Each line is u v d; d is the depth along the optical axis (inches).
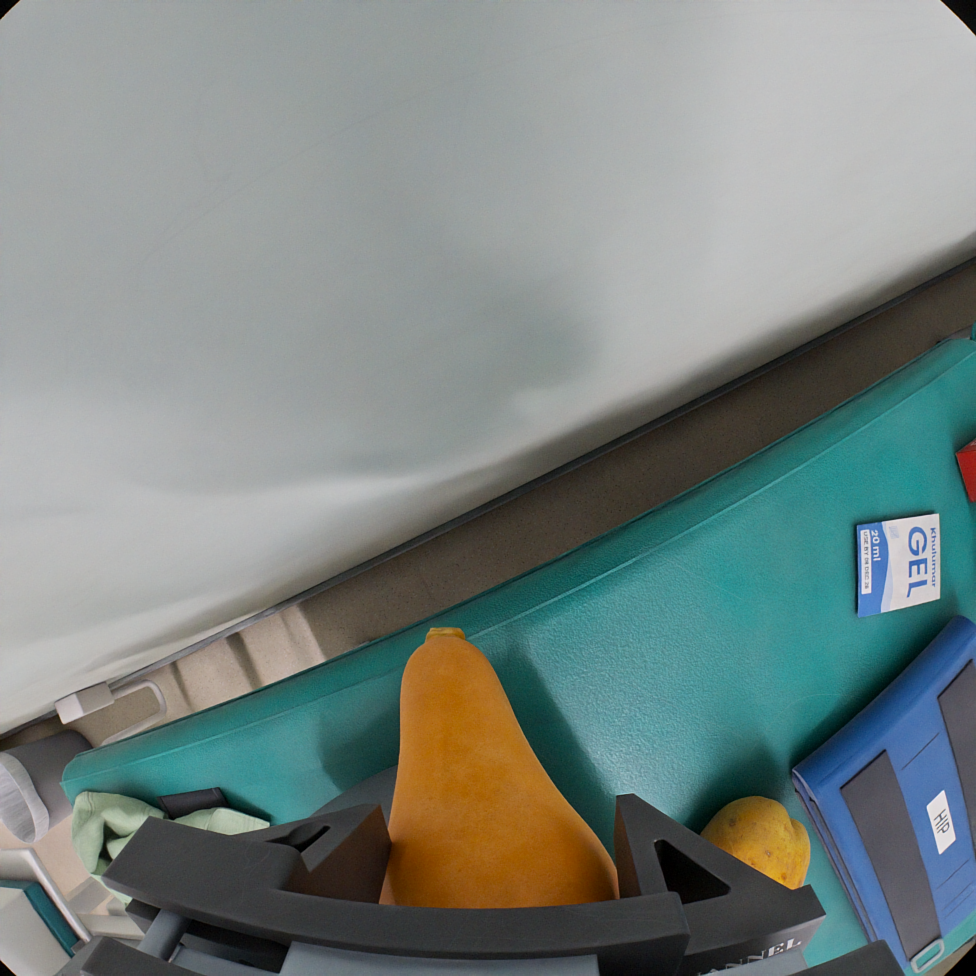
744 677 10.38
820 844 9.75
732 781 10.22
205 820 10.68
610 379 10.17
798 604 10.32
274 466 5.43
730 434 34.81
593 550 11.54
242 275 2.24
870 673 9.98
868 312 30.54
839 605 10.19
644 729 10.55
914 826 8.25
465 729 4.89
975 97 2.45
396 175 2.08
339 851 2.95
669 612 10.65
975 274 32.39
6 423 2.02
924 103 2.57
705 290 6.50
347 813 3.70
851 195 4.59
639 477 35.37
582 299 4.90
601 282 4.64
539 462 22.00
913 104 2.58
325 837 3.09
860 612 9.93
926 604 9.87
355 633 36.87
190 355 2.63
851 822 8.55
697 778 10.33
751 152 2.99
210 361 2.81
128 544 5.17
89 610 7.12
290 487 6.61
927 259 14.81
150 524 4.97
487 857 3.54
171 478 4.16
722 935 2.17
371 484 9.16
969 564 9.73
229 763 11.52
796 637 10.28
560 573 11.38
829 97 2.38
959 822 8.01
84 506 3.58
